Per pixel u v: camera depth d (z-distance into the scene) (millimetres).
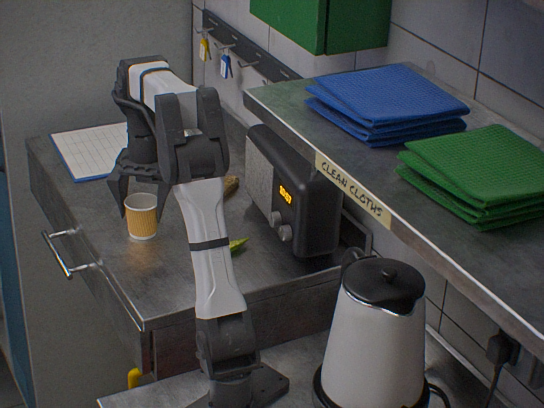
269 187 1637
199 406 1388
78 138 1975
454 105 1176
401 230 999
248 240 1662
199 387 1440
